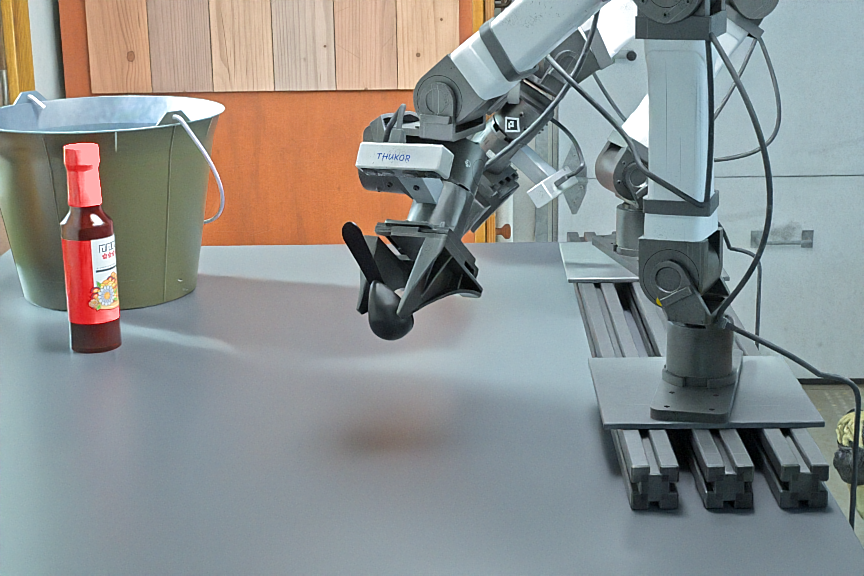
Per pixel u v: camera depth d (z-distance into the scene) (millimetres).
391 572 1192
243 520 1296
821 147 4196
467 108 1465
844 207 4236
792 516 1282
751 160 4214
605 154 1937
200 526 1285
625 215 1930
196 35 2961
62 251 1910
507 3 3382
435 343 1781
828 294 4302
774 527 1261
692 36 1347
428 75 1475
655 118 1396
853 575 1172
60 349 1787
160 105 2127
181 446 1470
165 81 2987
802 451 1318
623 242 1941
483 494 1340
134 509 1323
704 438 1349
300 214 3058
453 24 2935
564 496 1333
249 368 1703
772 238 4267
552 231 4297
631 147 1421
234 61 2972
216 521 1295
